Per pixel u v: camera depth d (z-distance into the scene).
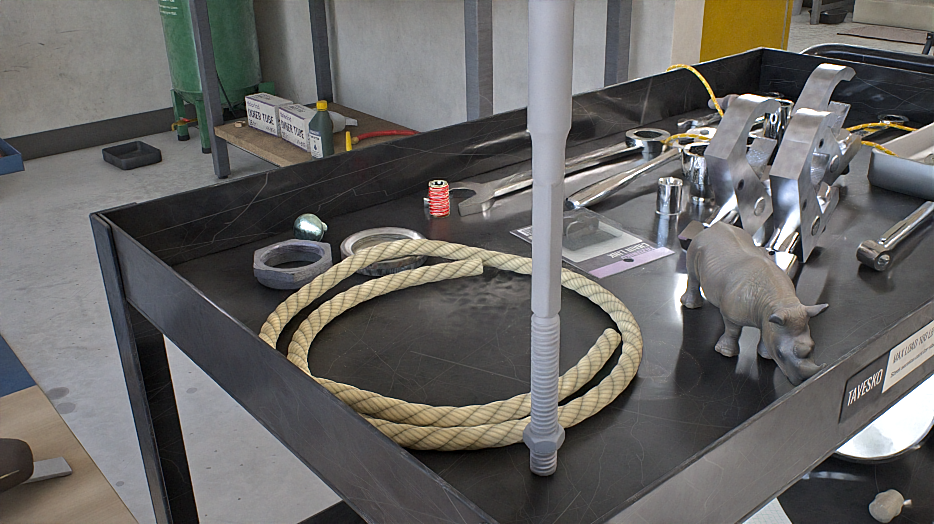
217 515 1.544
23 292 2.370
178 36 3.316
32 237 2.722
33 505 0.898
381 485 0.352
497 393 0.456
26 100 3.373
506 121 0.773
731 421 0.429
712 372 0.470
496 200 0.712
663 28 2.161
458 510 0.309
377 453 0.347
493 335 0.511
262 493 1.595
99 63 3.504
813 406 0.378
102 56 3.503
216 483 1.623
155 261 0.498
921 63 0.937
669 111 0.920
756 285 0.451
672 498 0.321
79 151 3.533
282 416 0.415
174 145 3.581
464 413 0.420
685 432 0.422
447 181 0.750
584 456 0.407
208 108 3.068
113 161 3.338
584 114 0.836
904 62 0.950
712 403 0.444
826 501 0.848
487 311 0.539
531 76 0.319
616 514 0.299
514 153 0.791
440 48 2.864
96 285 2.401
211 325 0.456
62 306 2.290
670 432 0.422
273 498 1.582
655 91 0.895
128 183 3.165
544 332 0.362
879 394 0.424
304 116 2.774
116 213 0.572
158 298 0.514
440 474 0.397
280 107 2.882
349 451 0.367
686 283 0.537
